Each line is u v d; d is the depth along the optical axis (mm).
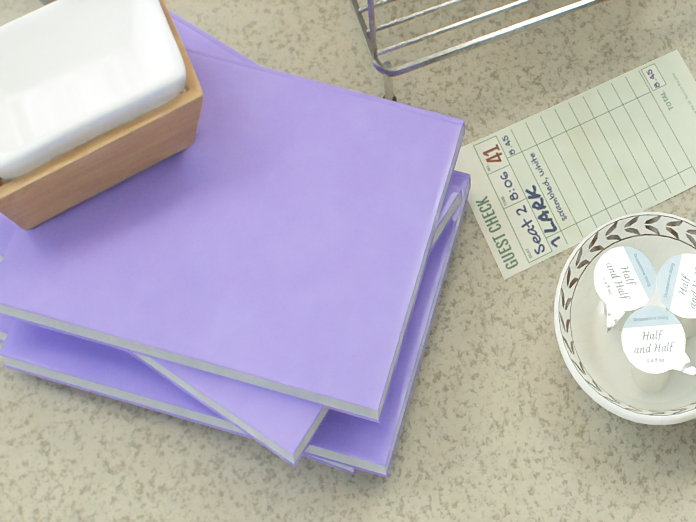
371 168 926
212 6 1046
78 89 910
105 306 867
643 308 895
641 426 904
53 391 893
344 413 874
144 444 879
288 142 932
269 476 874
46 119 898
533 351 925
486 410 903
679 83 1035
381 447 865
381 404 853
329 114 944
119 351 886
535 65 1037
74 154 867
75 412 887
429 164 930
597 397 873
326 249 895
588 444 896
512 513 871
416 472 880
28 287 870
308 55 1029
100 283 874
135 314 865
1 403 887
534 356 923
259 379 854
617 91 1029
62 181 872
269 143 931
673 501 881
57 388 894
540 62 1038
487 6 1061
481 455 888
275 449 848
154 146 896
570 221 973
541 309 940
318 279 884
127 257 884
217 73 955
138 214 899
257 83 953
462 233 965
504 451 890
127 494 863
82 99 906
